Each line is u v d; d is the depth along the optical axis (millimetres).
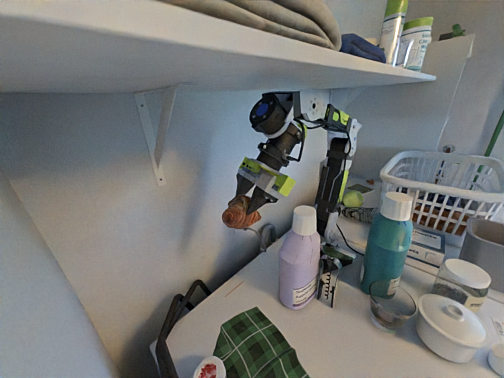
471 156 943
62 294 325
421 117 1032
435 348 434
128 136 441
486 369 417
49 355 184
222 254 749
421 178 1113
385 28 630
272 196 370
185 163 555
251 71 219
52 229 387
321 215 638
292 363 435
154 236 538
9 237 220
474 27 1219
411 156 1086
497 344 427
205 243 676
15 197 326
